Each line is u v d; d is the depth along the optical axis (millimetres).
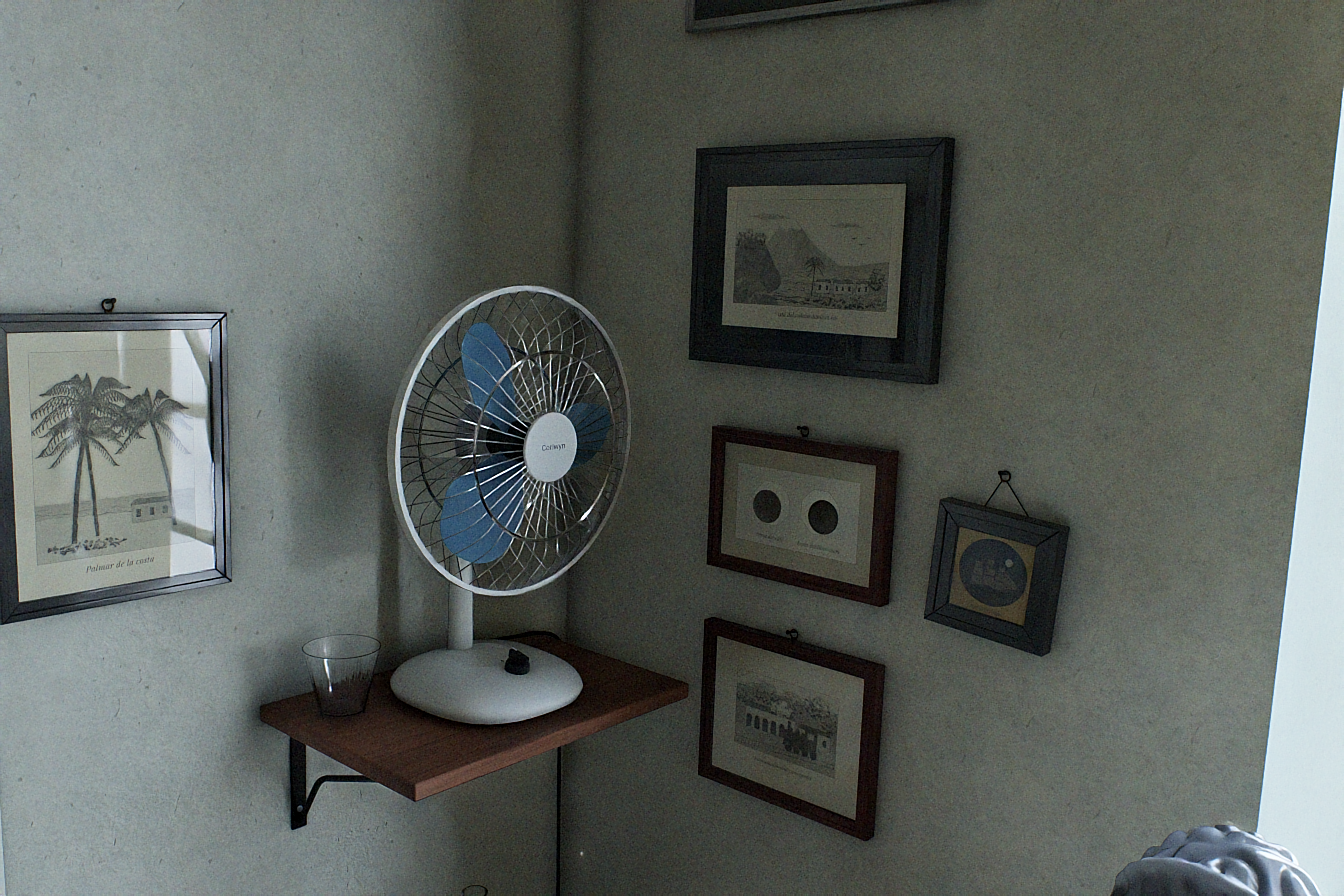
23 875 1203
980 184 1267
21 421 1136
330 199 1373
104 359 1188
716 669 1557
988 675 1312
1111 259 1182
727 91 1477
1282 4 1060
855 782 1427
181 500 1269
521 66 1563
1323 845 1197
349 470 1440
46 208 1141
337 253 1389
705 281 1506
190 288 1260
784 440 1440
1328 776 1182
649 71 1558
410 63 1432
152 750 1292
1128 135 1160
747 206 1455
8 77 1101
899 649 1384
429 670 1397
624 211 1610
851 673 1410
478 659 1422
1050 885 1284
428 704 1353
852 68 1357
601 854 1754
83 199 1166
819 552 1430
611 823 1734
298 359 1368
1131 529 1193
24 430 1139
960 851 1354
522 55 1562
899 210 1317
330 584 1439
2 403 1116
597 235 1647
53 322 1142
